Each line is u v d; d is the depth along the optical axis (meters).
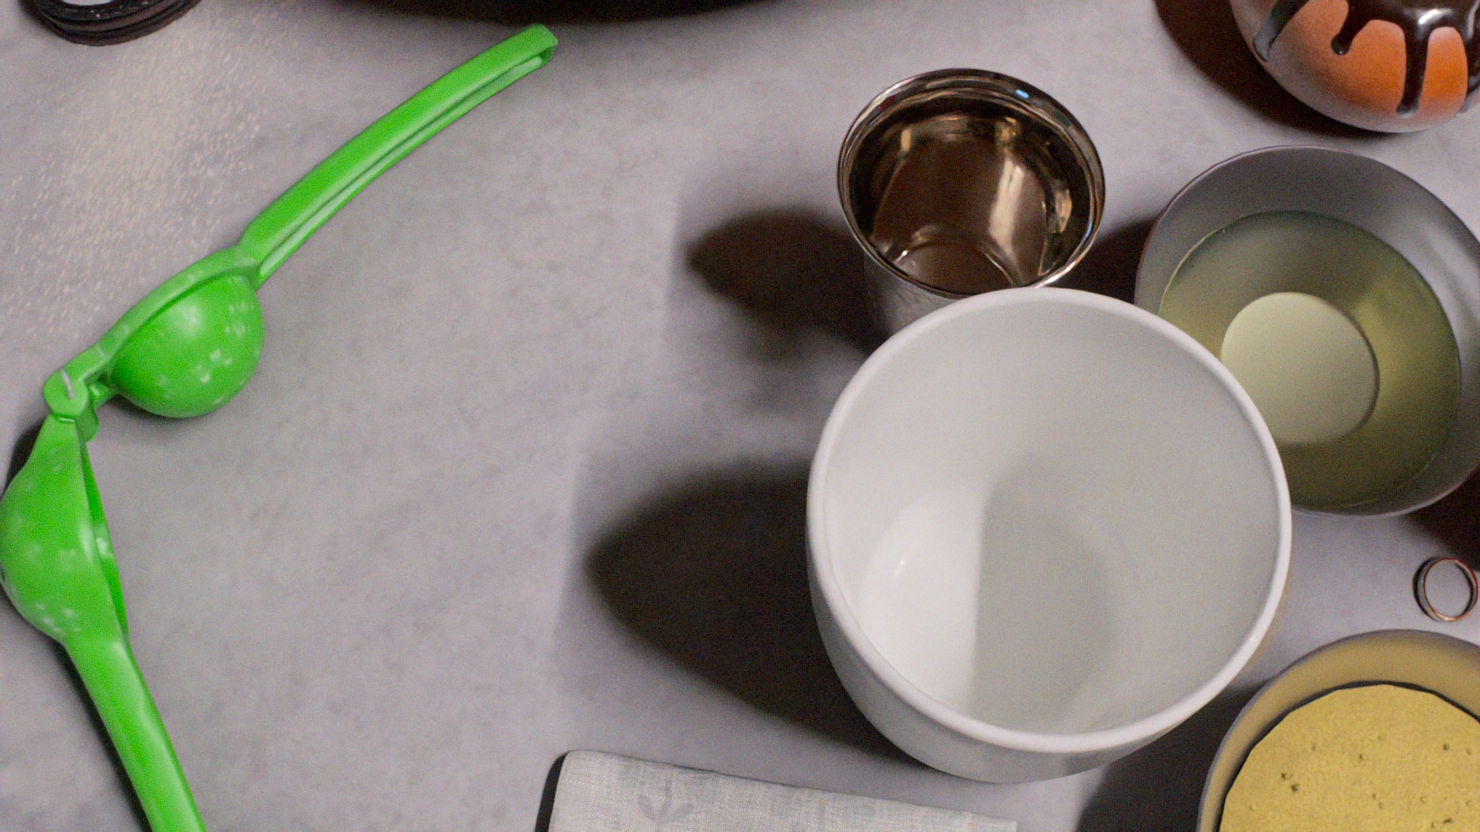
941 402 0.417
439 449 0.488
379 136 0.498
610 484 0.484
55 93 0.540
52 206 0.522
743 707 0.459
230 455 0.488
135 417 0.493
